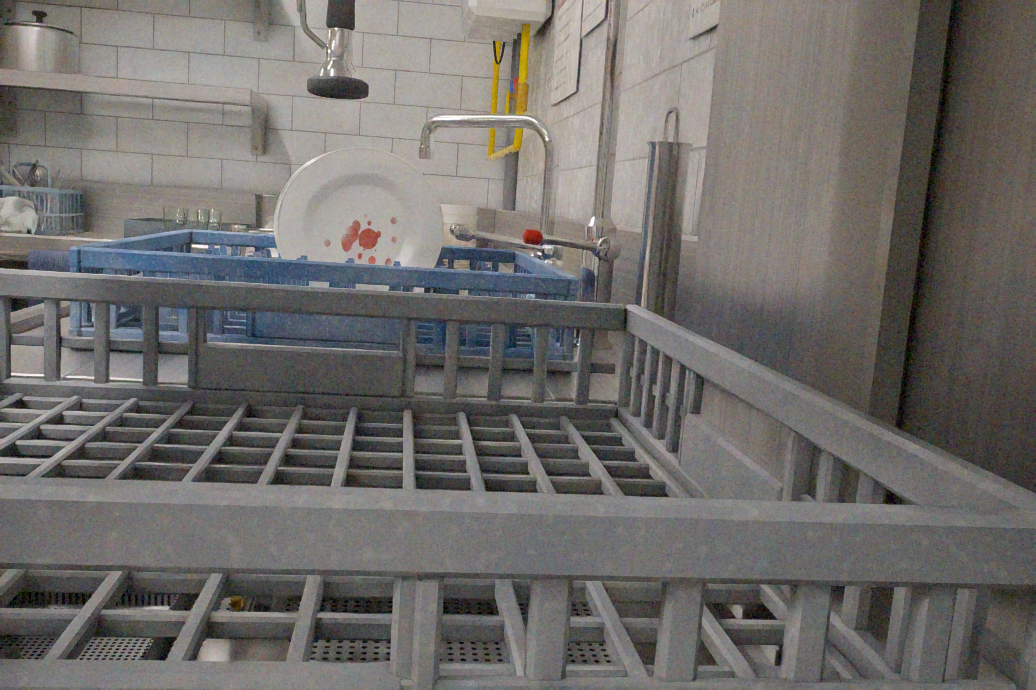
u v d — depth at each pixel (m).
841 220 0.502
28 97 2.771
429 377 0.920
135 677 0.226
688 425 0.561
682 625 0.240
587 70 1.670
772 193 0.659
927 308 0.458
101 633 0.352
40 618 0.349
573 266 1.575
